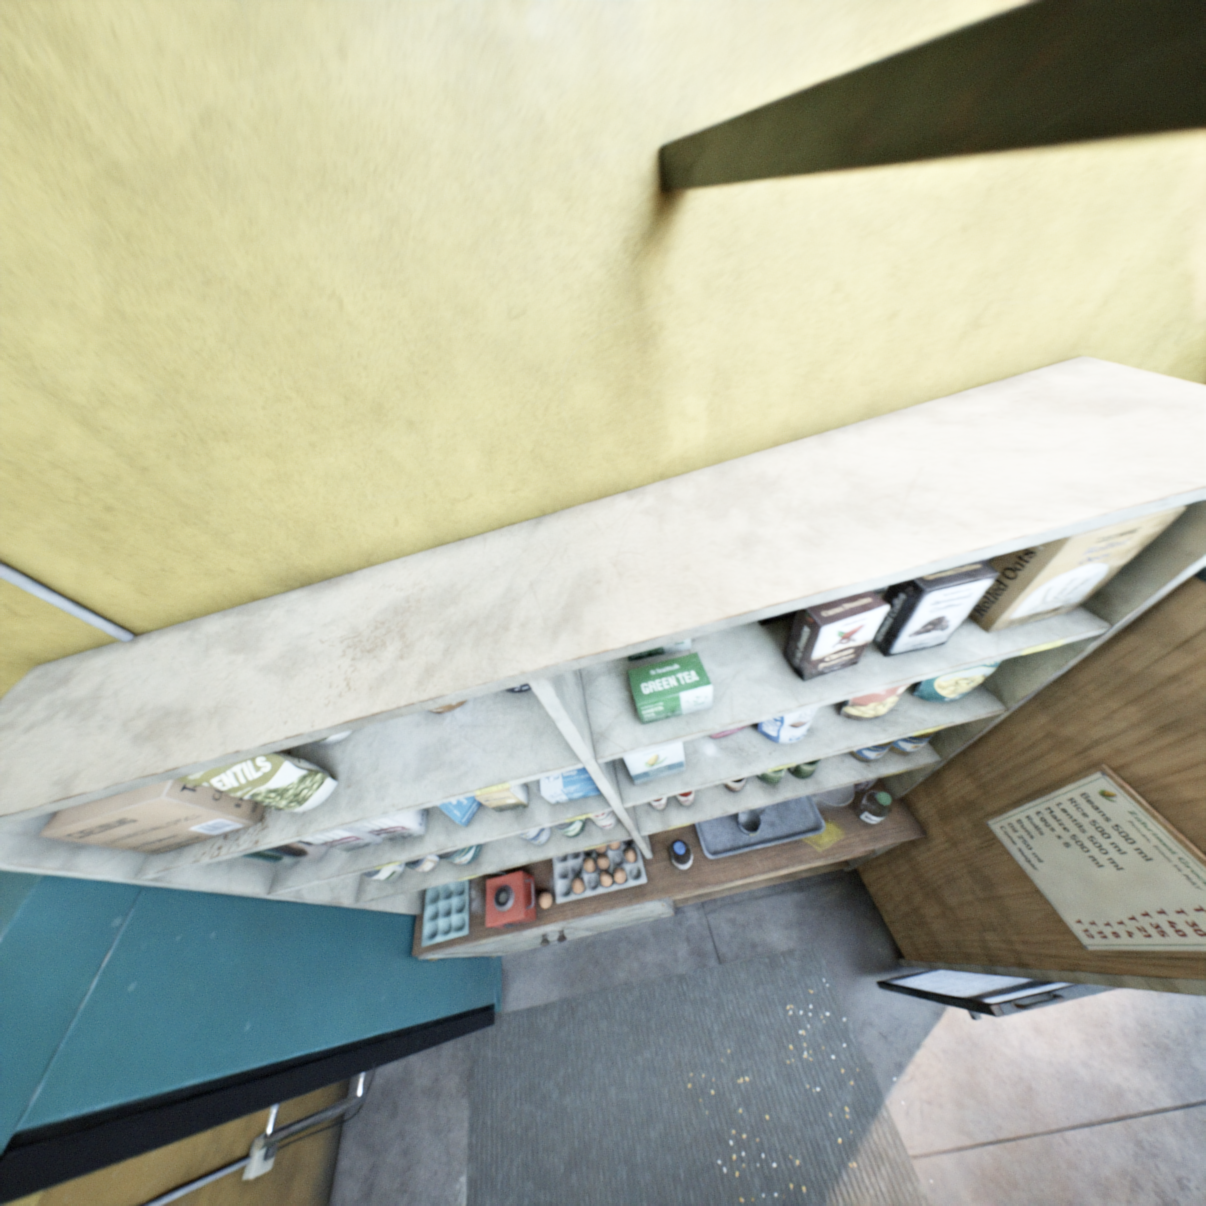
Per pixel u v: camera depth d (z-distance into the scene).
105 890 0.662
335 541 0.567
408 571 0.573
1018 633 0.605
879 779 1.303
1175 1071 1.293
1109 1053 1.343
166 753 0.441
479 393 0.459
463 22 0.283
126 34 0.266
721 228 0.388
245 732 0.435
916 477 0.460
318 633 0.524
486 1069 1.652
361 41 0.282
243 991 0.814
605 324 0.430
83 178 0.305
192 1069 0.706
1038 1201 1.202
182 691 0.508
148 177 0.310
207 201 0.323
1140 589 0.540
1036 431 0.466
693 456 0.563
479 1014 1.573
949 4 0.313
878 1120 1.357
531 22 0.288
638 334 0.442
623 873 1.252
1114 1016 1.389
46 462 0.438
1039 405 0.496
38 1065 0.552
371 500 0.532
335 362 0.415
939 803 1.090
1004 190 0.403
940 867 1.163
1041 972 0.910
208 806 0.616
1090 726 0.668
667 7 0.293
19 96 0.276
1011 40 0.108
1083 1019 1.400
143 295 0.356
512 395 0.466
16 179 0.300
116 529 0.504
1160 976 0.670
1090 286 0.484
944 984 1.261
